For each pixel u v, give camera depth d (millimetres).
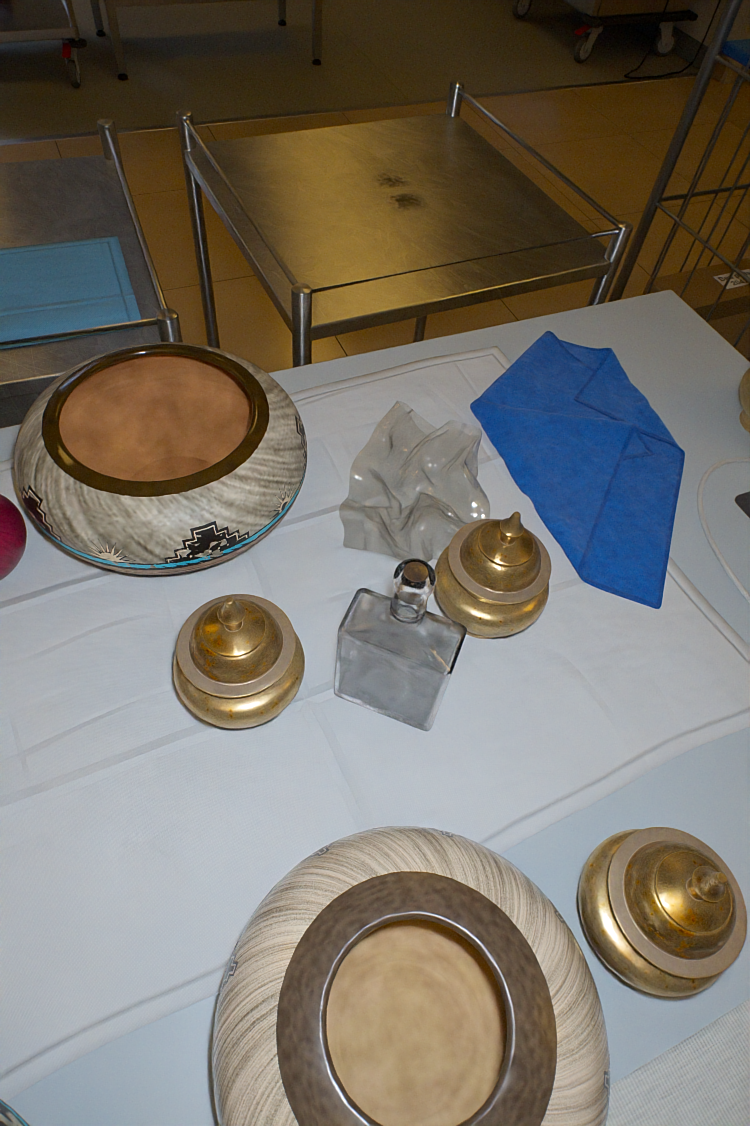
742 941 379
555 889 456
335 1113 304
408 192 971
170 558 505
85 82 3040
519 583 495
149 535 492
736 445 720
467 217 944
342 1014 401
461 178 1007
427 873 370
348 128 1071
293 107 3056
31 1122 368
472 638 560
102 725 495
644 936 376
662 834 409
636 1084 398
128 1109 374
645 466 688
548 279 881
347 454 668
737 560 630
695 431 727
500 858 393
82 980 406
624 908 383
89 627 539
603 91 3428
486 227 933
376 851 382
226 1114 319
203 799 471
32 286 781
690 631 580
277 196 938
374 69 3367
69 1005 398
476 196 980
